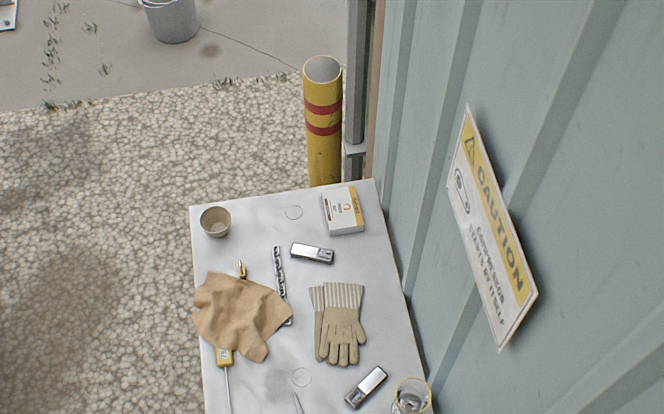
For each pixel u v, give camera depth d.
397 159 1.880
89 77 3.585
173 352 2.790
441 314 1.637
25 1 3.896
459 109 1.231
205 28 3.762
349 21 1.951
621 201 0.712
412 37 1.494
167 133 3.383
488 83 1.058
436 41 1.311
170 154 3.315
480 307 1.294
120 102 3.492
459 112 1.234
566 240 0.863
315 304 1.981
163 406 2.675
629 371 0.710
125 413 2.663
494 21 0.992
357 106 2.260
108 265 3.003
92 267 2.999
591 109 0.745
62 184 3.232
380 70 1.923
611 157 0.718
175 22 3.565
